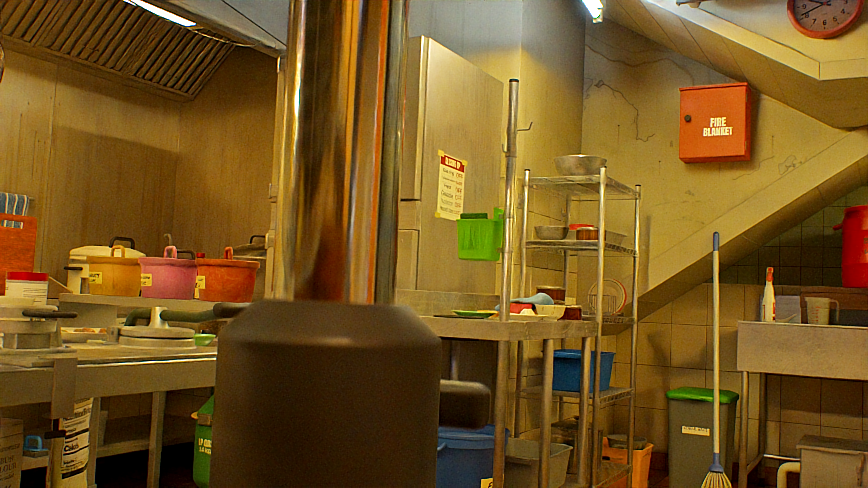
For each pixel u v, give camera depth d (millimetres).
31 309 1135
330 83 227
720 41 3325
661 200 4127
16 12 3546
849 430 4286
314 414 206
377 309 223
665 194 4120
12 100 3756
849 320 4304
